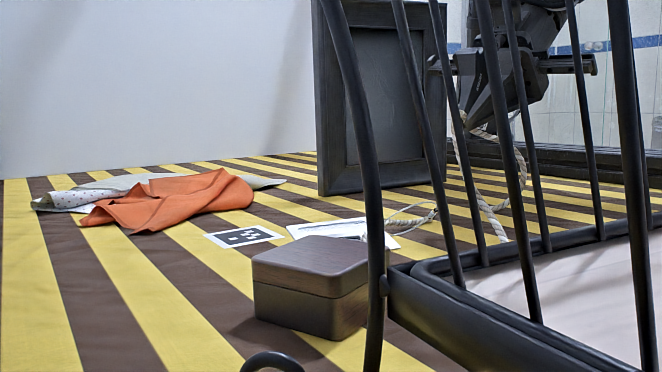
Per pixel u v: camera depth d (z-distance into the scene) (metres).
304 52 1.194
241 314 0.296
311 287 0.260
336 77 0.632
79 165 0.971
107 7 0.963
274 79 1.162
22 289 0.349
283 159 1.080
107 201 0.616
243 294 0.327
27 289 0.349
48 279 0.368
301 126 1.214
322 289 0.256
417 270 0.149
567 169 0.723
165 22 1.022
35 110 0.922
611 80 2.553
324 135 0.628
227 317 0.293
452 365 0.232
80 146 0.968
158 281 0.356
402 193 0.653
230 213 0.568
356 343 0.256
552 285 0.154
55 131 0.943
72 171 0.966
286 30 1.163
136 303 0.318
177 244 0.449
